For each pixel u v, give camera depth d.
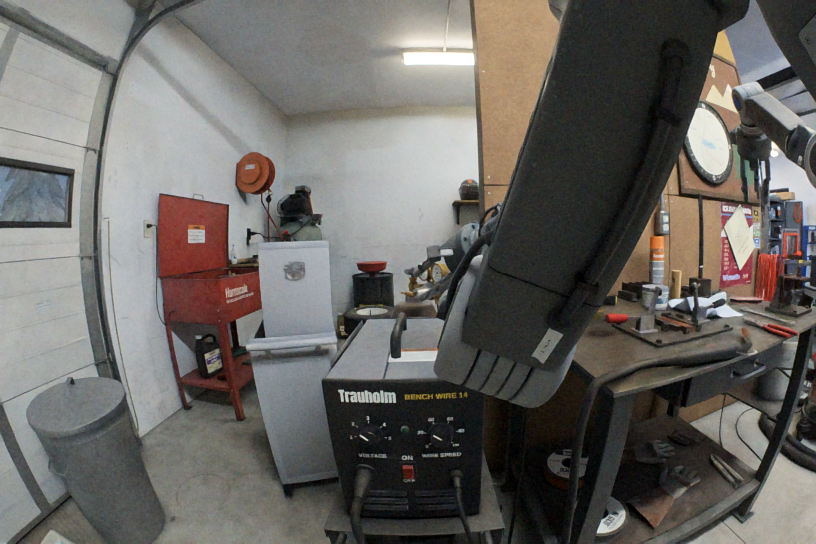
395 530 0.481
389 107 3.470
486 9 1.122
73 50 0.492
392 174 3.523
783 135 0.306
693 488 0.680
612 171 0.115
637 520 0.638
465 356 0.186
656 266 1.110
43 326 0.541
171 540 0.543
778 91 1.737
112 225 1.066
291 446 1.019
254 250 2.789
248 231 2.661
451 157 3.551
